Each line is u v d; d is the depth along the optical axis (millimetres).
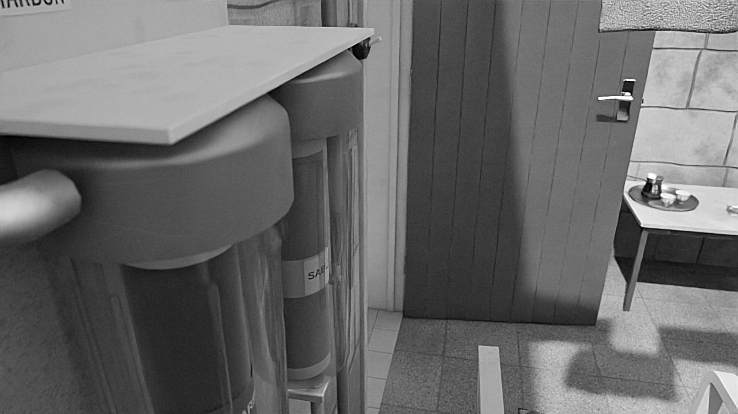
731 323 2333
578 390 1958
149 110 193
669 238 2795
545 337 2246
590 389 1962
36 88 230
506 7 1823
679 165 2639
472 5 1829
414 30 1877
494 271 2239
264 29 471
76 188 212
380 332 2276
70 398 346
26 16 281
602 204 2083
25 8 279
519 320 2328
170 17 414
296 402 859
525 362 2101
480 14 1839
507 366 2079
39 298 314
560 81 1908
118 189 212
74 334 345
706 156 2597
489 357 1161
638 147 2645
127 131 175
